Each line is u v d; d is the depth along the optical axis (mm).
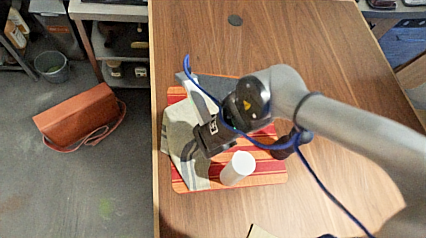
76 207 1392
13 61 1523
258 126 371
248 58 851
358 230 644
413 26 1474
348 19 1048
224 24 905
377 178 724
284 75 316
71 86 1721
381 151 204
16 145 1484
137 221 1413
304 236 614
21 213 1335
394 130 201
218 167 653
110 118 1588
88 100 1362
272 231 606
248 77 317
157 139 661
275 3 1011
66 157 1504
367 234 228
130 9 1114
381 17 1312
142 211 1441
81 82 1748
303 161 276
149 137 1650
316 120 252
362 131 213
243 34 899
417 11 1318
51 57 1680
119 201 1444
